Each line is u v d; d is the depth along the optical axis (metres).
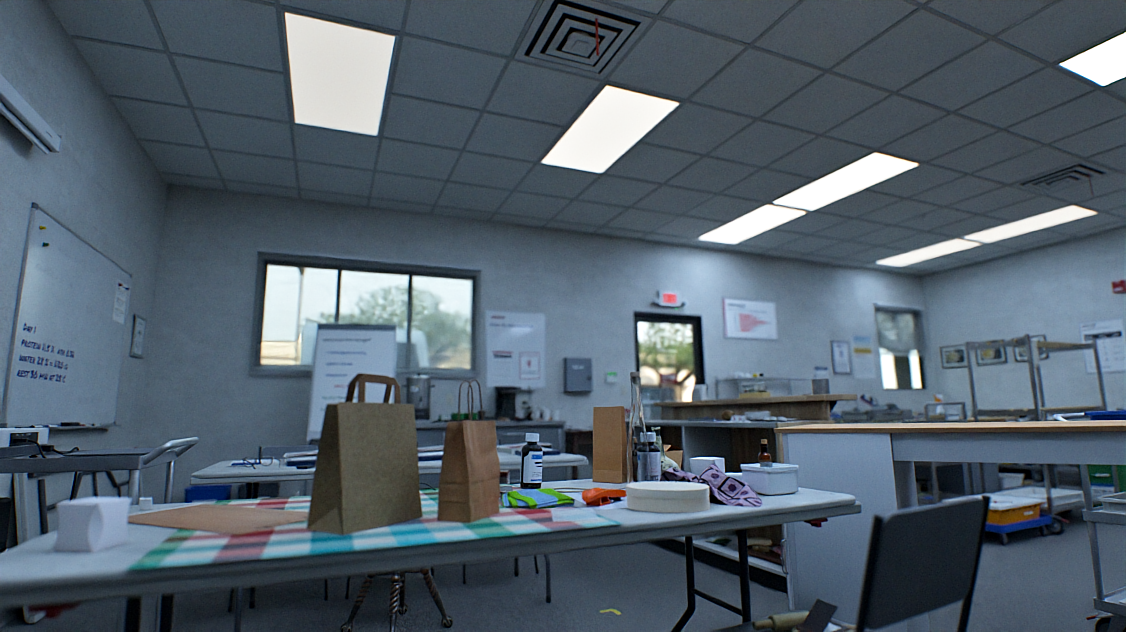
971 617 2.441
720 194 5.206
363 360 4.767
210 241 4.794
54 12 2.660
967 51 3.103
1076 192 5.213
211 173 4.553
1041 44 3.039
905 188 5.114
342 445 1.095
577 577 3.262
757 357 6.975
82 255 3.156
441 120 3.826
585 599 2.868
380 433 1.183
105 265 3.493
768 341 7.088
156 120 3.707
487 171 4.652
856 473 1.842
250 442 4.673
